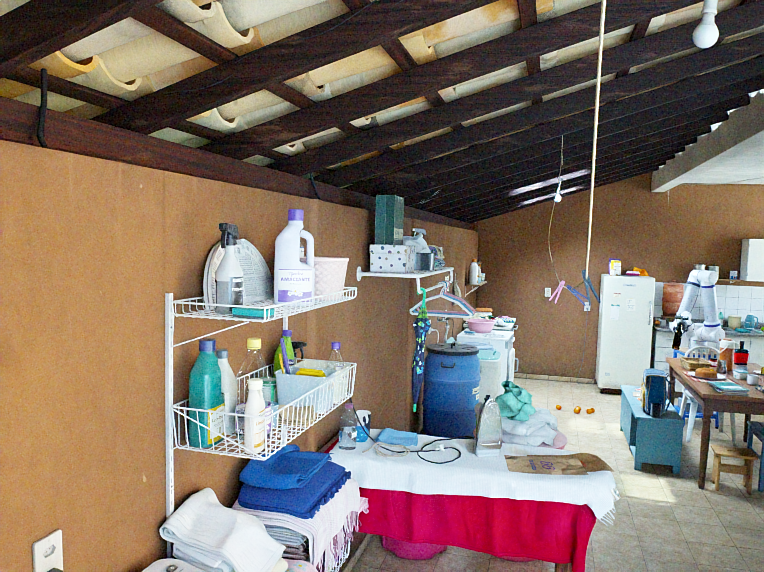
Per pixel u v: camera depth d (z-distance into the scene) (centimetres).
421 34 171.8
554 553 249.5
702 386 484.9
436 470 260.8
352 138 254.6
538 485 249.4
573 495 244.6
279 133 206.6
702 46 168.8
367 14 142.5
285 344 227.7
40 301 124.1
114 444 148.0
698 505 439.9
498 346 661.7
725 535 392.7
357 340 336.3
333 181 312.3
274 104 200.5
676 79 268.8
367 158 317.0
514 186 544.9
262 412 168.7
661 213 797.5
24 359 120.8
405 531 266.6
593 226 820.9
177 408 173.5
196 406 169.2
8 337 116.8
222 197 192.2
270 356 231.2
